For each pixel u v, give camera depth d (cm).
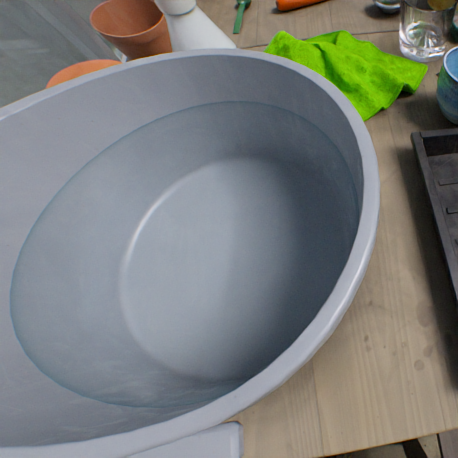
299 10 54.1
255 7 54.2
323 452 27.4
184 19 31.2
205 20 32.8
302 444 27.6
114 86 23.5
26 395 16.8
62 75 30.9
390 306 33.3
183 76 25.2
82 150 24.3
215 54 24.0
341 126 23.2
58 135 22.8
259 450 27.2
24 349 19.1
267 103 28.1
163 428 13.6
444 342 31.9
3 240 21.0
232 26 51.7
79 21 76.0
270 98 27.4
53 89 21.8
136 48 39.4
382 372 30.6
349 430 28.3
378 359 31.1
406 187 39.1
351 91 44.0
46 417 15.6
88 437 13.7
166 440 13.4
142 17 43.0
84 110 23.2
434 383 30.3
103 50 81.1
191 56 23.9
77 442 13.4
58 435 14.2
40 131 22.0
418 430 28.5
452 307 33.4
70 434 14.2
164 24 40.0
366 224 18.3
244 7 52.4
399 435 28.3
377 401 29.5
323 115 25.0
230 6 54.2
